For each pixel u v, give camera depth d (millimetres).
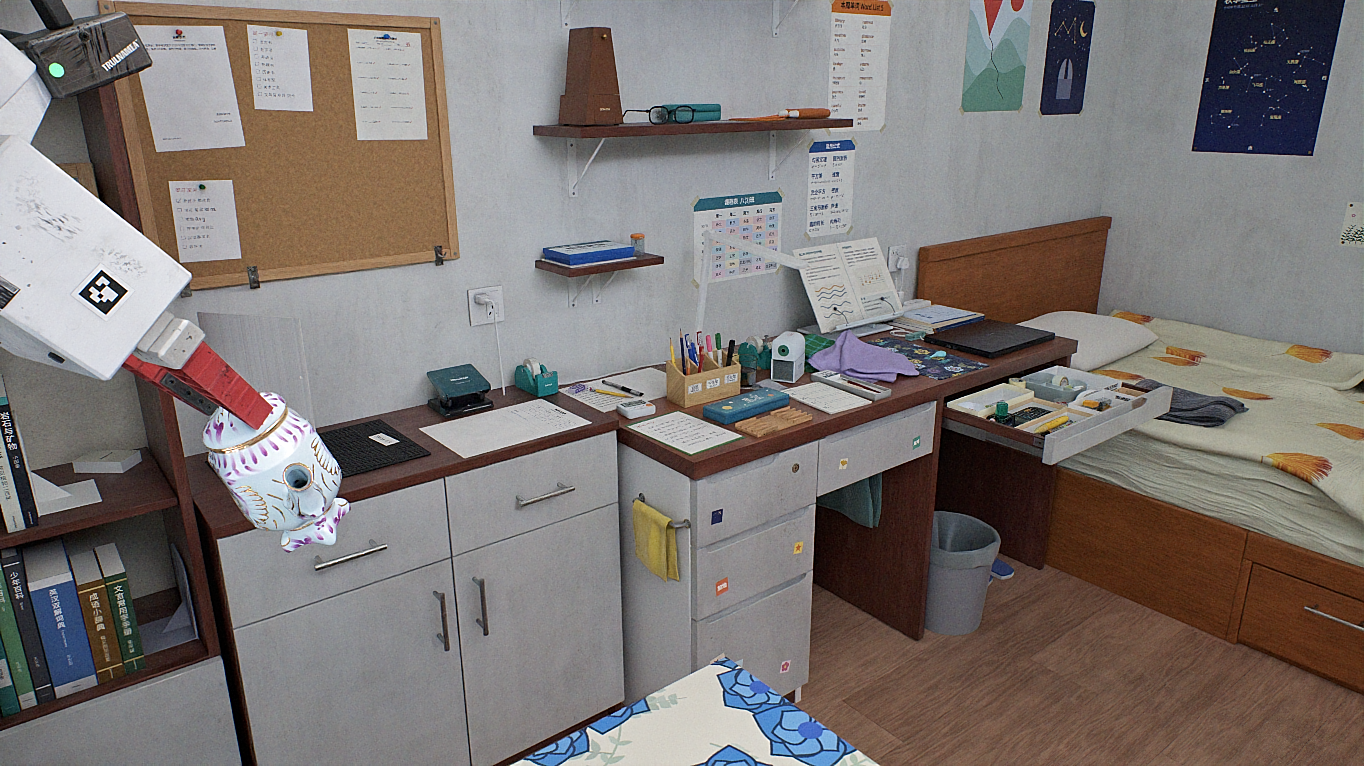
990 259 3225
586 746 802
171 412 1432
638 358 2401
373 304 1918
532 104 2038
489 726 1901
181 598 1684
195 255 1675
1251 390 2797
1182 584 2525
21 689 1420
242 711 1603
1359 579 2182
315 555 1573
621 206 2252
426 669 1770
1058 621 2556
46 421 1582
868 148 2768
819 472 2026
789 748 798
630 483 1992
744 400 2047
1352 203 3056
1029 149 3310
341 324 1886
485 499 1762
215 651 1565
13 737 1385
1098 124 3566
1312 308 3207
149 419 1591
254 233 1729
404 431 1860
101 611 1462
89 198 354
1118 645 2445
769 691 874
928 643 2457
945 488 3050
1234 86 3265
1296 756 2039
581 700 2048
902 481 2392
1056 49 3263
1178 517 2497
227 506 1526
